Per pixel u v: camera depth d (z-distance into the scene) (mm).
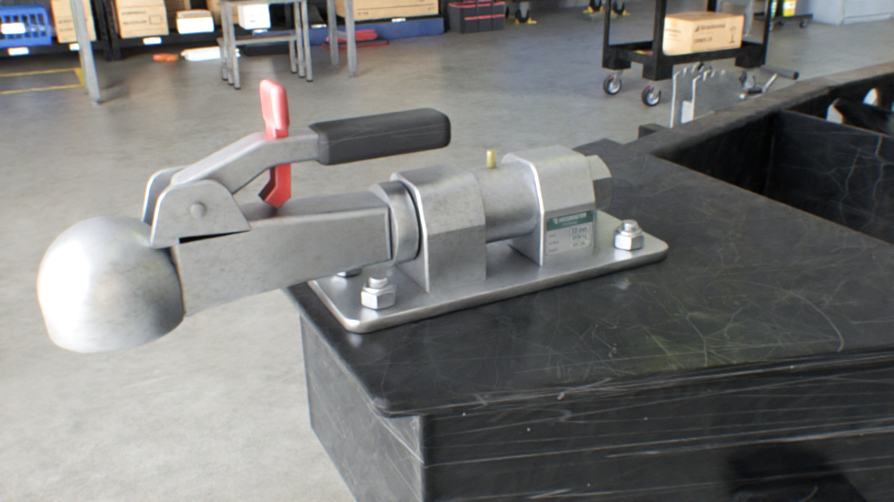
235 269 469
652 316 501
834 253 582
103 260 427
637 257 565
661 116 3912
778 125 1025
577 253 561
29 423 1664
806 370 470
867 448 497
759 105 1030
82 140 3679
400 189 509
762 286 536
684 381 449
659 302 518
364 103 4269
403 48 5856
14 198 2957
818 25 6546
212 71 5160
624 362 453
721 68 4979
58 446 1591
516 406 451
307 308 522
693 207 673
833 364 462
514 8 7721
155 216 440
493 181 531
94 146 3584
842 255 578
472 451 458
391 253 515
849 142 939
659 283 544
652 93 4064
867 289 529
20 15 5479
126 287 429
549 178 539
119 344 436
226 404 1715
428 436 449
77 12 4159
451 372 447
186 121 3973
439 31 6405
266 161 464
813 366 460
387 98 4369
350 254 498
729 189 712
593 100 4247
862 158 928
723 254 585
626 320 498
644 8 7744
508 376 442
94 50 5989
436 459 456
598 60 5295
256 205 490
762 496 495
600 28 6599
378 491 542
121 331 434
